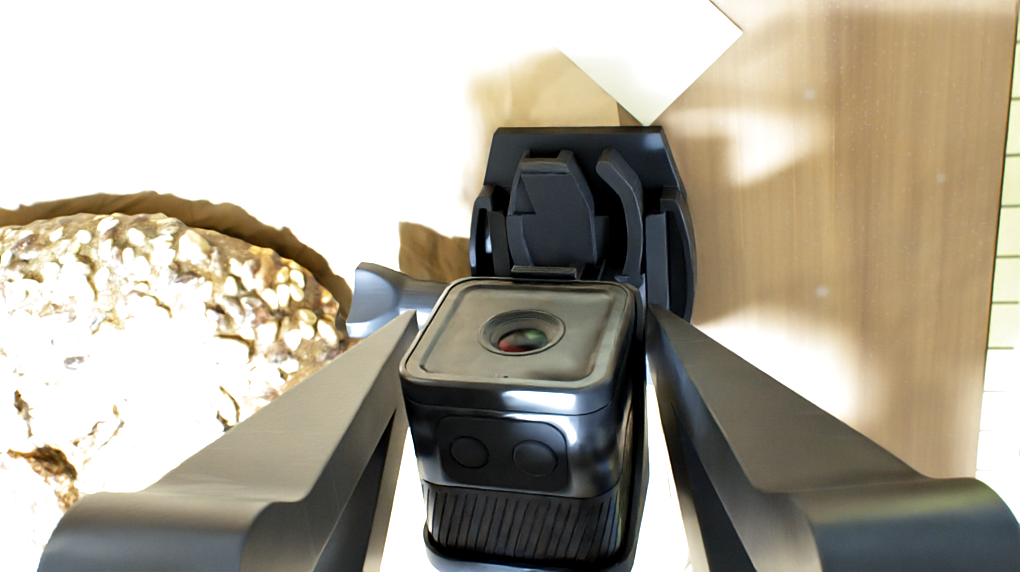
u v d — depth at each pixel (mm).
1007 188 165
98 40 195
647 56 168
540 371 132
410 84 183
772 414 119
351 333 184
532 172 174
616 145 174
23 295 195
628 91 172
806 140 170
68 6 193
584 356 135
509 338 143
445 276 203
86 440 202
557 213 177
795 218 178
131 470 202
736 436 114
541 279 154
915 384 189
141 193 212
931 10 154
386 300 183
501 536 142
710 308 192
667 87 170
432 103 184
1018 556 85
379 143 191
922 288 178
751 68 166
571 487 134
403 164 192
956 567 85
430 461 139
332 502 115
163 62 194
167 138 203
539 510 138
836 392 194
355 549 131
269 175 201
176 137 202
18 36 199
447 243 198
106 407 197
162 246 196
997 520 87
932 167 167
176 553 88
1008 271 172
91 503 94
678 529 223
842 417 197
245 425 121
